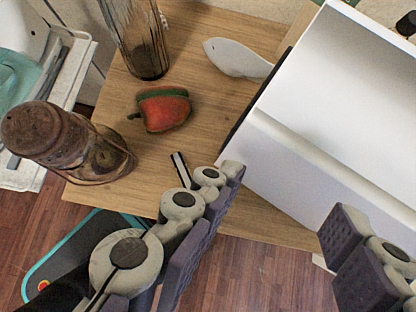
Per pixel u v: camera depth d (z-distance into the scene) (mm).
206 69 370
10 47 309
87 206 1135
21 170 345
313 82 136
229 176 86
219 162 288
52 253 860
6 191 1116
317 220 239
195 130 343
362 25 150
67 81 386
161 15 362
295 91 133
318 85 136
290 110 130
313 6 276
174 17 389
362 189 123
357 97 136
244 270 1132
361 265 62
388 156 129
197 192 72
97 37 578
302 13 293
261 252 1160
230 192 79
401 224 123
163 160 328
